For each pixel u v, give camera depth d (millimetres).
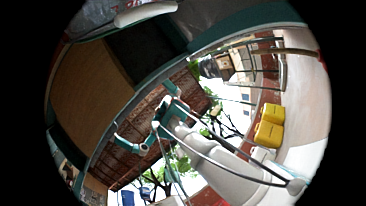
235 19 76
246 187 76
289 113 315
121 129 1722
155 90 2157
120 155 1628
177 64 378
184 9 163
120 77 173
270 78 1212
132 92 208
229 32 117
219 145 275
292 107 259
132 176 1720
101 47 94
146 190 861
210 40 177
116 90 174
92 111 124
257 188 54
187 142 334
